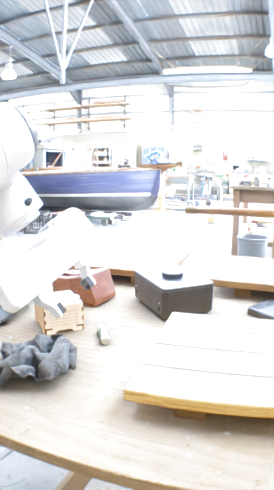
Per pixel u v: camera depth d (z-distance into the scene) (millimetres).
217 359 450
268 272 837
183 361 448
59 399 425
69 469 324
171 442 350
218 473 301
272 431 356
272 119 13542
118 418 392
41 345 515
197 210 2169
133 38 11669
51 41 11946
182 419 389
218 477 296
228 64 12906
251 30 10340
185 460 322
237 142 13911
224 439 351
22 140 470
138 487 300
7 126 455
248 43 11190
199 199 9739
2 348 503
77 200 6884
